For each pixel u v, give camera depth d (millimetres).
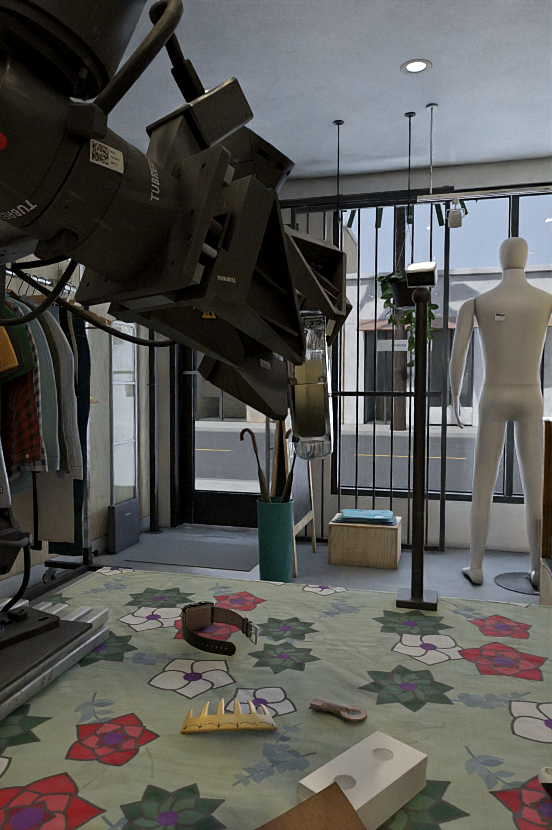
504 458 3975
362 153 3688
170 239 294
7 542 633
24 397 2235
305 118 3208
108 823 465
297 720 609
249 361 471
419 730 592
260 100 3007
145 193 284
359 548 3565
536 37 2456
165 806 484
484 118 3200
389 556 3520
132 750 558
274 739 576
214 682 687
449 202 3734
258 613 895
